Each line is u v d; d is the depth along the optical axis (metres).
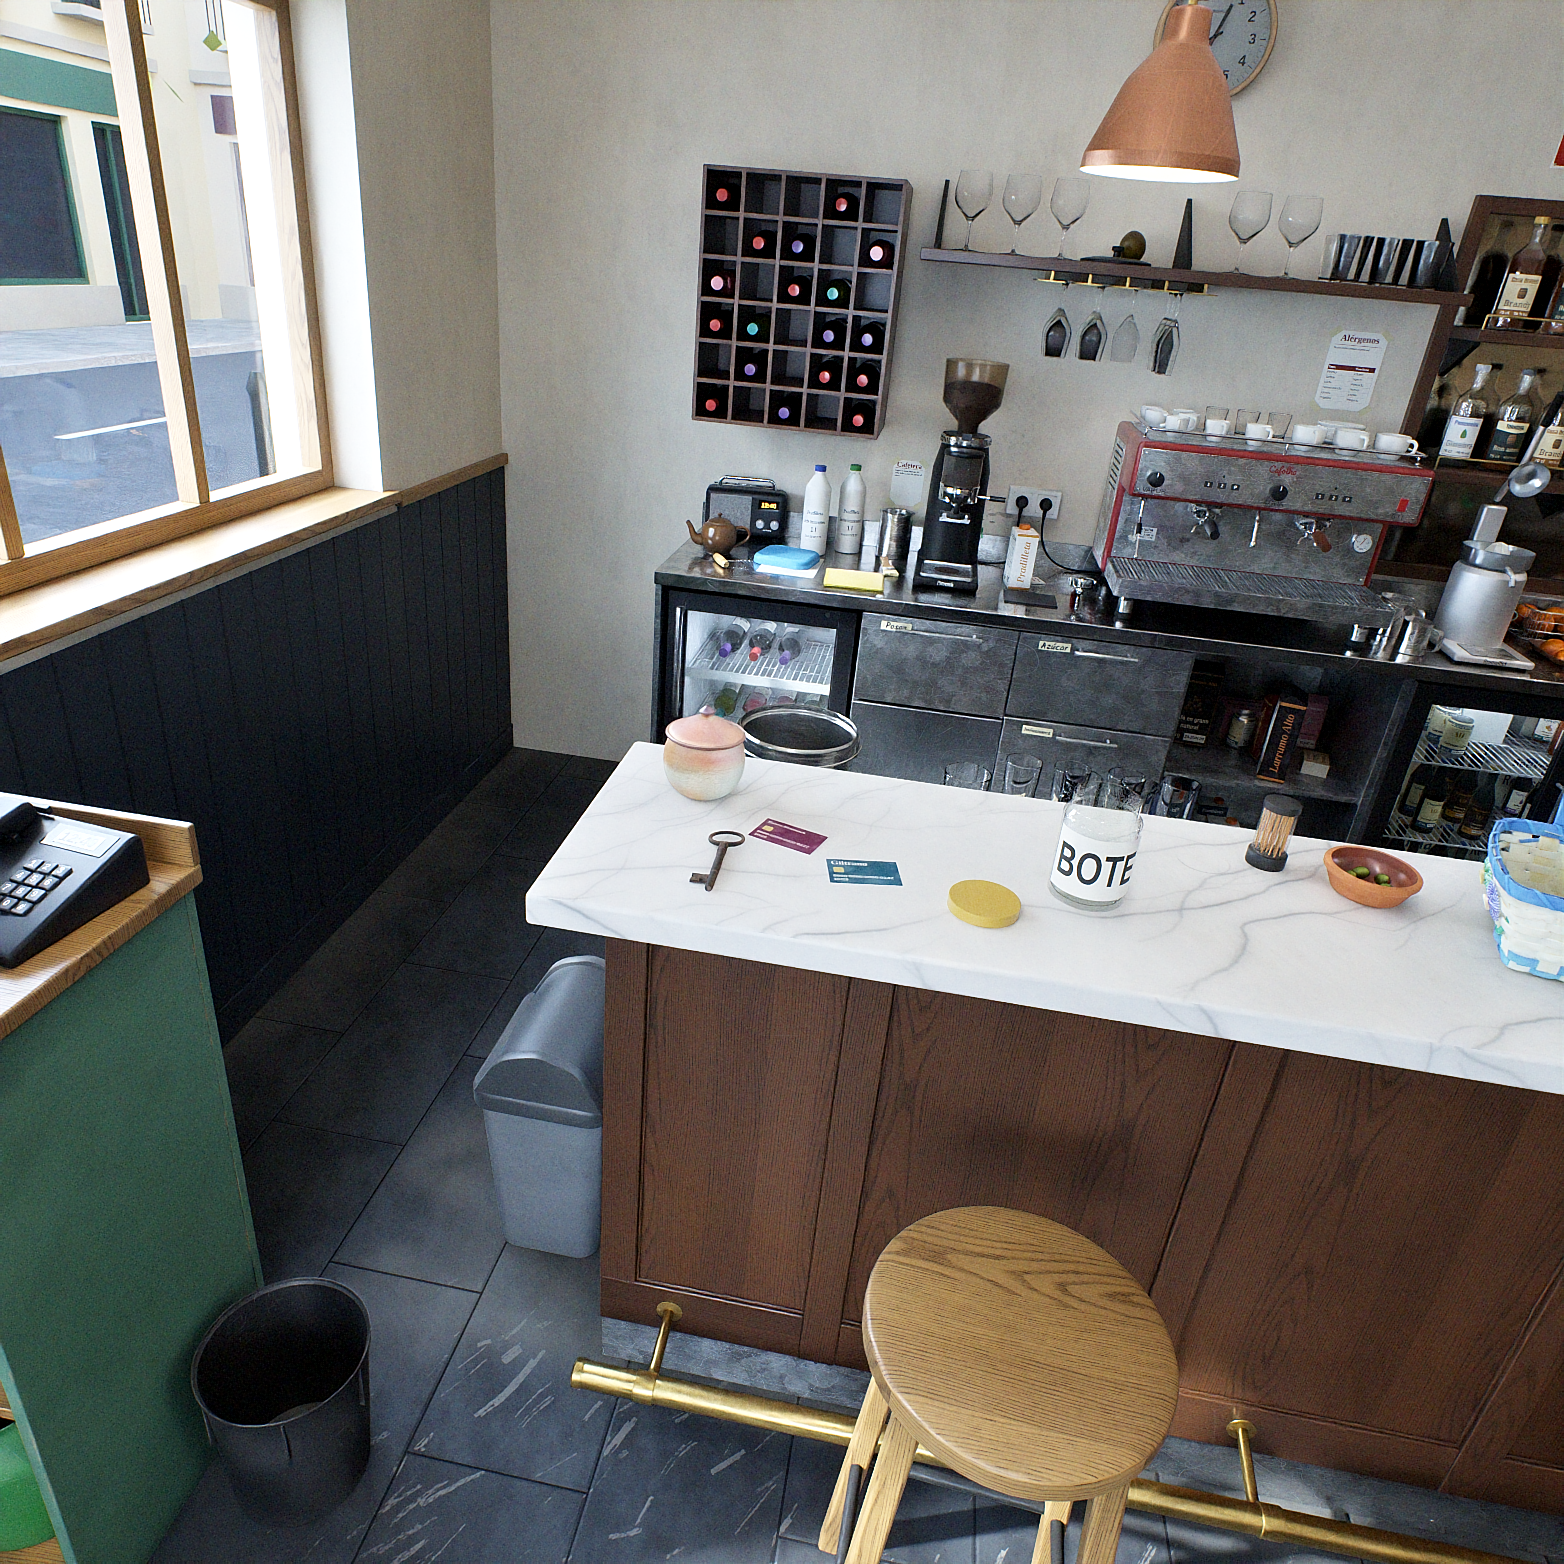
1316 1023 1.086
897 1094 1.531
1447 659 2.901
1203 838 1.432
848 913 1.198
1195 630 2.960
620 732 4.013
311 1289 1.682
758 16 2.998
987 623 2.978
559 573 3.789
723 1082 1.575
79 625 1.871
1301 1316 1.578
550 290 3.395
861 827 1.384
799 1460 1.755
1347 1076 1.395
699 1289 1.767
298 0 2.434
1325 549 2.802
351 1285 1.978
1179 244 3.019
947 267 3.181
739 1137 1.615
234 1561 1.559
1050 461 3.360
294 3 2.438
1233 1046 1.398
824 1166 1.598
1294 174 2.944
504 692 3.945
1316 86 2.855
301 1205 2.129
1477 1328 1.533
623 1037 1.555
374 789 3.067
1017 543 3.137
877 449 3.432
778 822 1.376
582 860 1.255
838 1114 1.549
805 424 3.176
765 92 3.071
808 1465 1.749
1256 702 3.430
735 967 1.485
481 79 3.110
